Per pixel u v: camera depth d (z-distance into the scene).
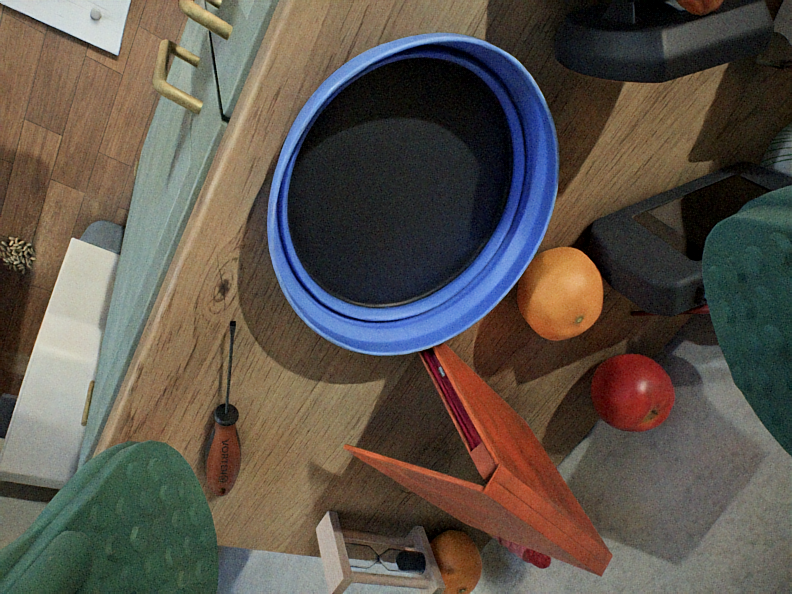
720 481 0.403
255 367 0.358
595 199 0.358
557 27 0.288
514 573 0.534
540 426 0.479
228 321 0.333
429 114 0.291
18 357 1.217
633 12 0.237
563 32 0.270
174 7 0.937
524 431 0.421
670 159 0.356
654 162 0.354
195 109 0.383
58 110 0.975
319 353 0.366
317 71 0.268
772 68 0.339
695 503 0.414
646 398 0.403
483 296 0.347
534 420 0.472
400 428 0.430
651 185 0.364
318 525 0.469
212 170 0.293
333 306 0.332
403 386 0.405
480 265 0.347
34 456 0.864
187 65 0.601
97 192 1.070
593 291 0.334
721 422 0.414
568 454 0.520
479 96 0.294
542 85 0.304
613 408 0.415
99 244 0.993
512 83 0.280
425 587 0.472
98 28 0.913
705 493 0.410
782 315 0.052
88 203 1.077
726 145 0.363
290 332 0.350
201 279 0.313
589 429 0.503
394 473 0.364
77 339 0.825
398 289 0.350
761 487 0.381
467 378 0.369
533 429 0.479
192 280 0.312
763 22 0.226
